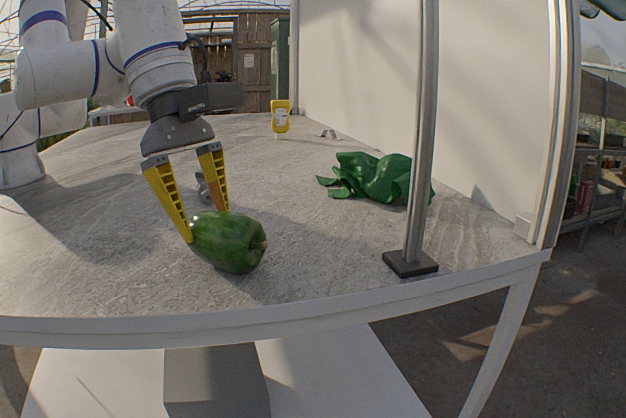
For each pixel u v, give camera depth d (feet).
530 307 5.430
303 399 3.093
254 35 17.117
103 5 13.699
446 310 5.596
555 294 5.697
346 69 4.625
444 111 2.754
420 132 1.423
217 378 2.790
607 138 6.936
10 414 2.705
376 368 3.486
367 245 1.853
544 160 1.680
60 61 1.368
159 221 2.083
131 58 1.384
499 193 2.237
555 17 1.390
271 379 3.336
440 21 2.586
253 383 2.768
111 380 3.025
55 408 2.447
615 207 7.766
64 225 1.960
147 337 1.312
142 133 5.188
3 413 2.661
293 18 6.632
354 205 2.388
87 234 1.863
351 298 1.458
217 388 2.678
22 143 2.703
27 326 1.112
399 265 1.580
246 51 17.291
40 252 1.607
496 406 3.543
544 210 1.708
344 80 4.734
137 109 11.116
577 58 1.410
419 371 4.332
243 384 2.749
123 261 1.612
